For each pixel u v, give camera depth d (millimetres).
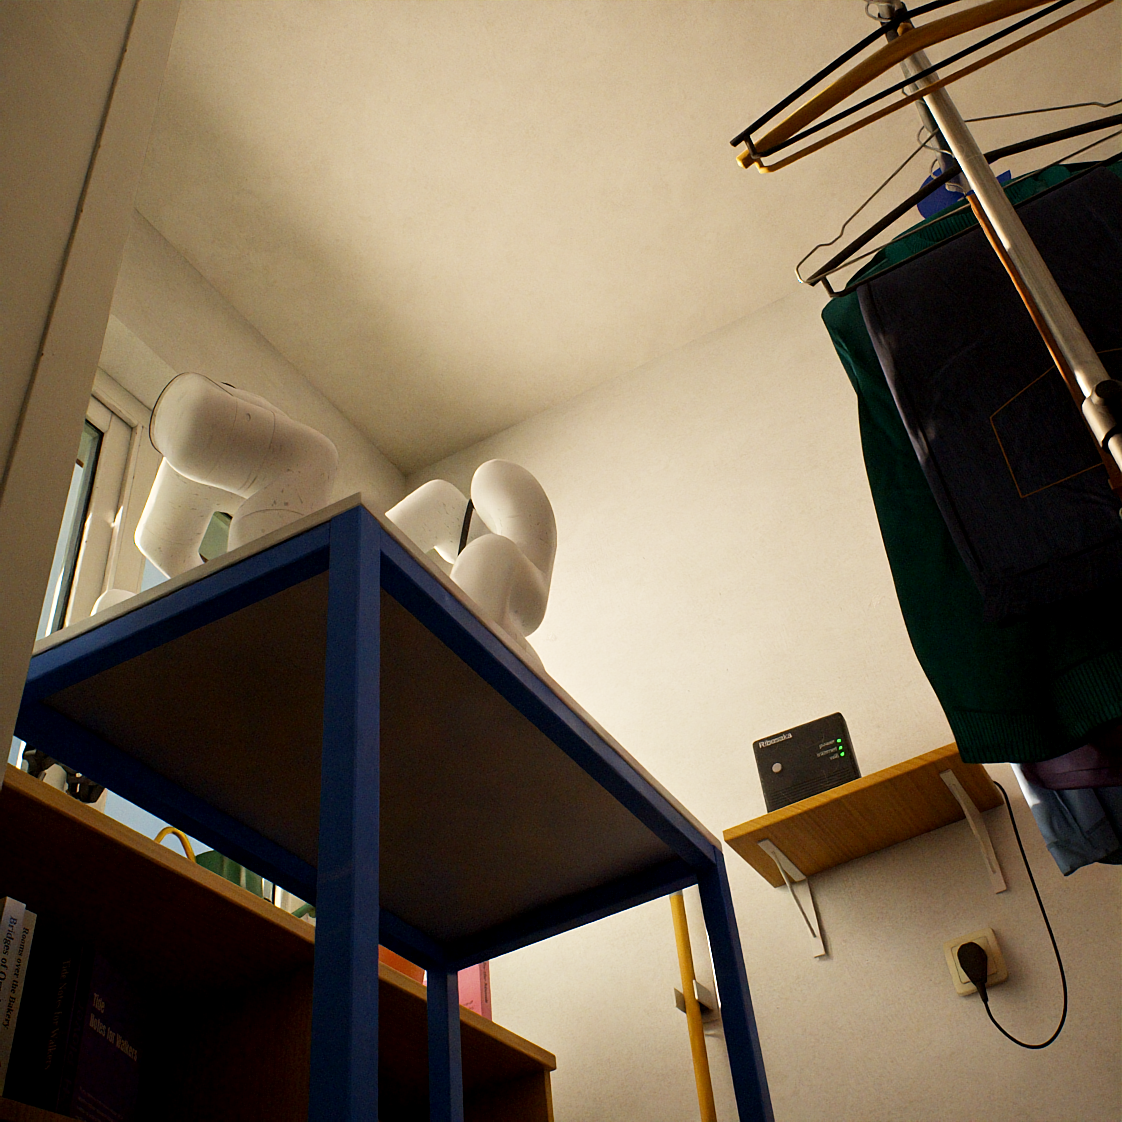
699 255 2853
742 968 1496
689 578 2606
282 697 1245
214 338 2630
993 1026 1864
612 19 2430
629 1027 2106
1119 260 1264
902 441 1315
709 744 2355
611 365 3042
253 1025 1619
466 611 1187
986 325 1294
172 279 2575
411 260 2746
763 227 2825
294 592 1140
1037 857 1977
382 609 1175
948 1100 1833
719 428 2817
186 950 1561
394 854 1487
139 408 2470
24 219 1254
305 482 1345
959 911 1981
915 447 1245
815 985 2012
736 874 2181
